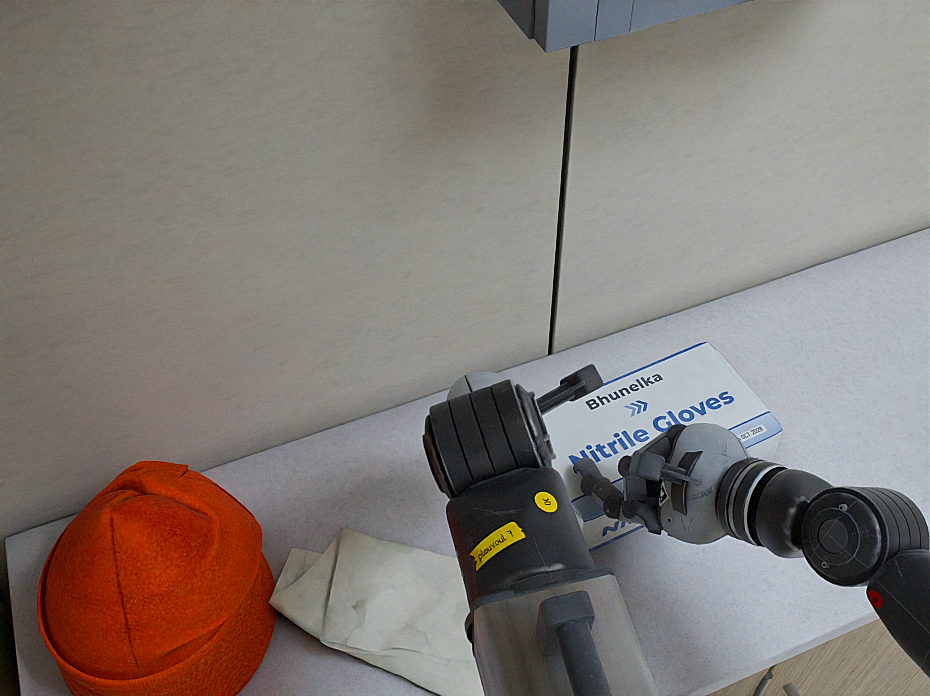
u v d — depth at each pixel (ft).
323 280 2.615
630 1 1.896
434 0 2.119
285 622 2.674
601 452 2.764
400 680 2.562
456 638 2.588
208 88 2.061
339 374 2.934
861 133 3.074
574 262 2.982
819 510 1.964
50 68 1.895
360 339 2.853
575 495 2.672
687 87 2.619
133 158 2.113
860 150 3.138
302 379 2.883
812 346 3.283
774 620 2.651
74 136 2.020
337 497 2.931
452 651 2.562
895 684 3.814
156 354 2.573
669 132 2.722
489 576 1.504
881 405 3.117
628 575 2.746
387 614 2.636
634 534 2.831
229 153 2.201
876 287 3.456
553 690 1.359
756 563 2.763
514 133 2.496
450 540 2.829
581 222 2.857
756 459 2.205
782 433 3.053
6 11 1.784
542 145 2.566
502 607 1.437
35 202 2.098
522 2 1.921
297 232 2.454
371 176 2.414
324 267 2.580
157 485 2.436
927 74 2.985
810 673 3.068
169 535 2.247
